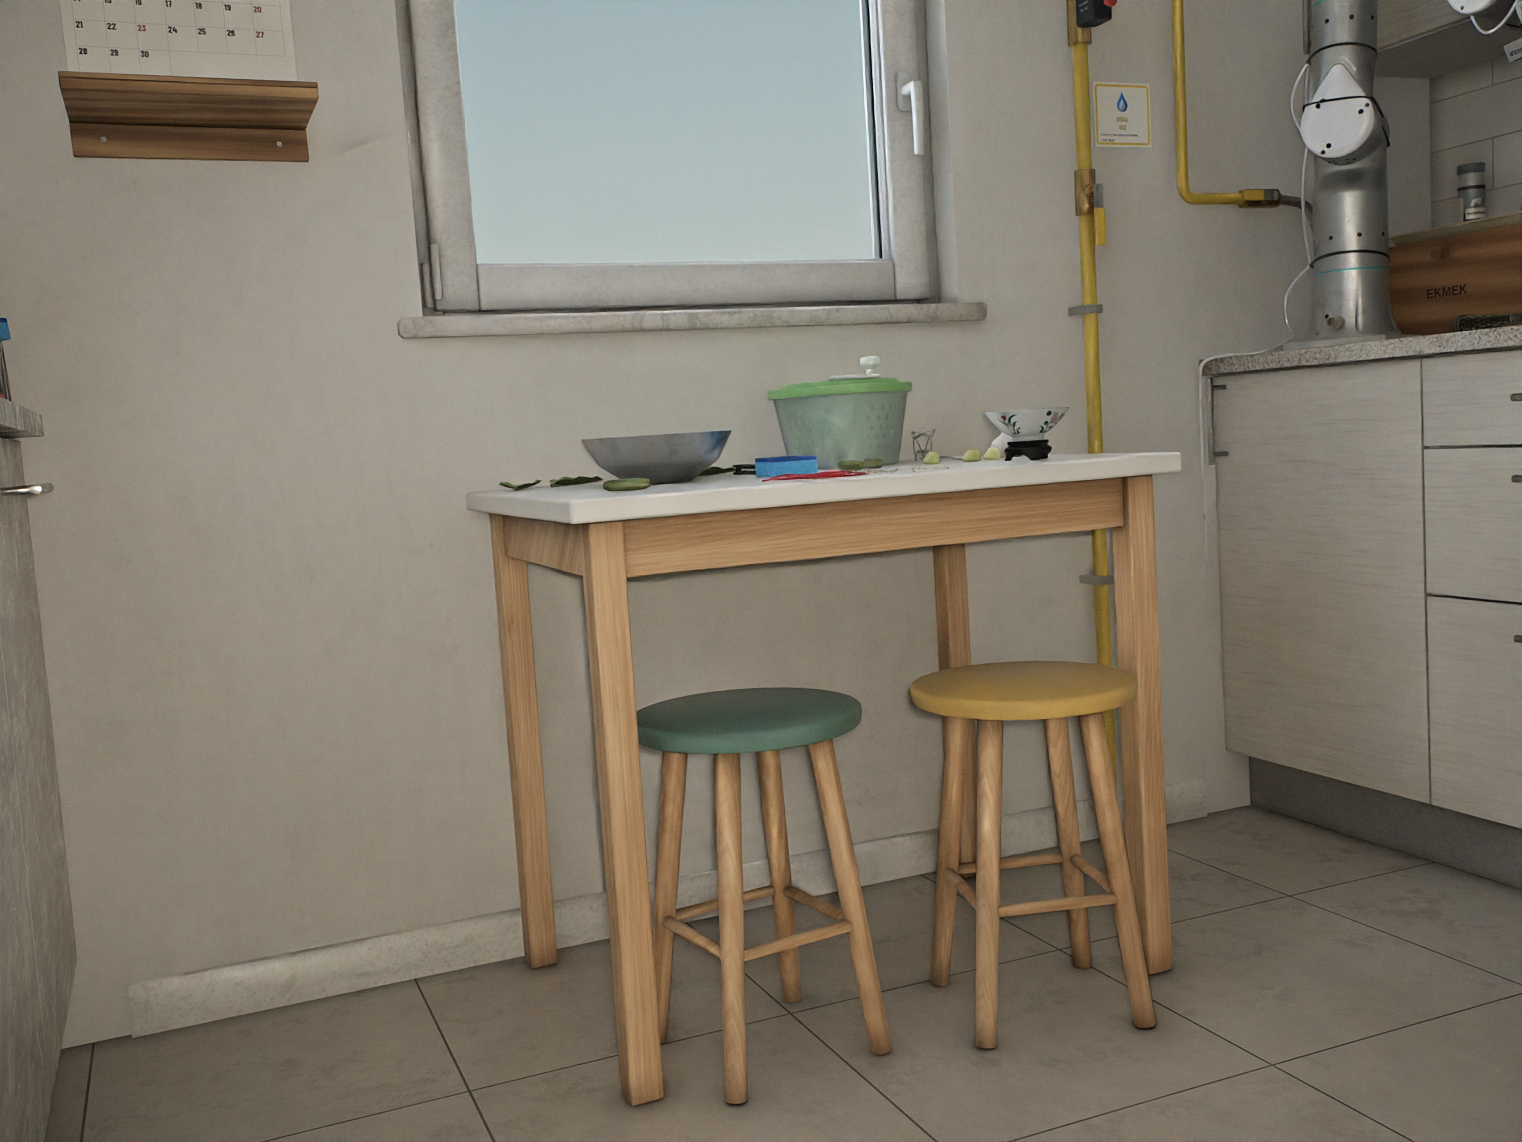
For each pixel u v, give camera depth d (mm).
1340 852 2541
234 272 2062
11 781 1502
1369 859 2494
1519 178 2772
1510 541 2189
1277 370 2629
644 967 1734
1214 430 2774
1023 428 1998
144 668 2047
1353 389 2444
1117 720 2731
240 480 2082
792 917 1999
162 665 2056
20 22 1939
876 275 2522
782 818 1963
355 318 2132
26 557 1887
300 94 1896
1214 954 2107
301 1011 2111
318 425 2120
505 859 2273
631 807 1715
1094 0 2476
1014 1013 1942
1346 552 2493
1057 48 2586
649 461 1982
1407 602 2381
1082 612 2684
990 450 2167
